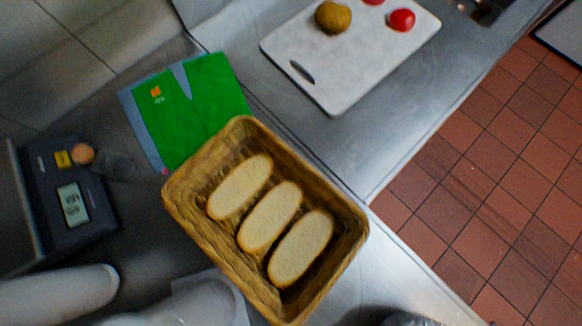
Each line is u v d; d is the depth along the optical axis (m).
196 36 0.569
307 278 0.407
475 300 1.185
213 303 0.313
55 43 0.418
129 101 0.513
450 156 1.412
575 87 1.546
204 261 0.421
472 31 0.567
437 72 0.533
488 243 1.265
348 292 0.404
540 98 1.523
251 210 0.421
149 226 0.439
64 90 0.483
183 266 0.419
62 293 0.302
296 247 0.401
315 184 0.400
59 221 0.390
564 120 1.475
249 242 0.406
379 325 0.387
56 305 0.292
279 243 0.421
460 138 1.445
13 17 0.356
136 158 0.479
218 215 0.419
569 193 1.338
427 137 0.486
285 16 0.584
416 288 0.404
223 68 0.536
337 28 0.524
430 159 1.407
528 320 1.154
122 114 0.509
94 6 0.421
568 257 1.238
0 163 0.389
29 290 0.270
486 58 0.543
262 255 0.418
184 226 0.353
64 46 0.430
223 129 0.400
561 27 1.494
